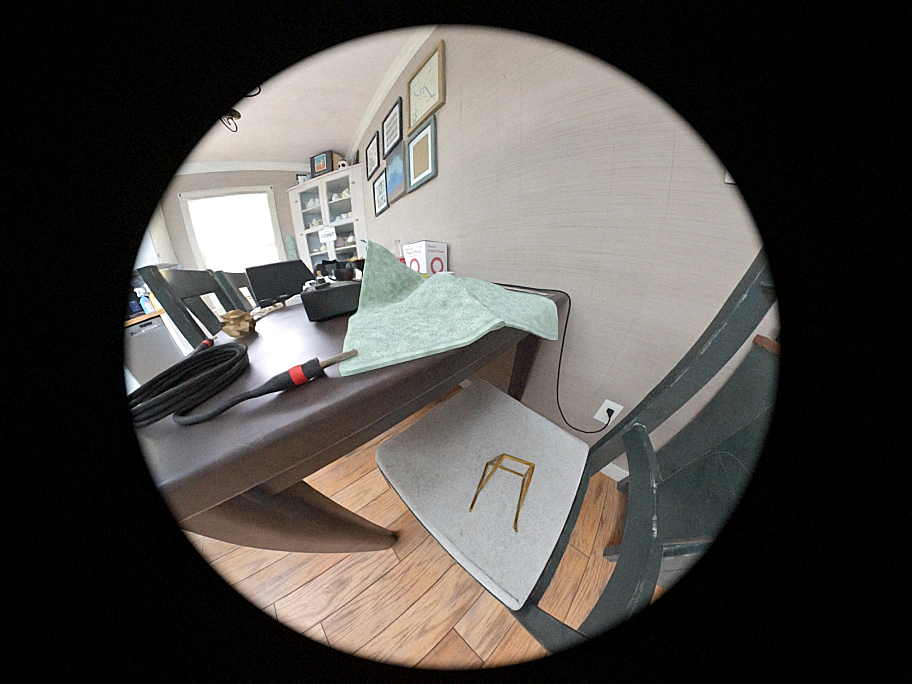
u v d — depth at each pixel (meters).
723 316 0.097
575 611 0.177
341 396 0.087
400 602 0.237
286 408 0.074
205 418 0.052
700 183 0.136
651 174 0.204
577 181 0.337
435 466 0.294
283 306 0.404
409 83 0.457
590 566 0.273
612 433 0.255
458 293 0.205
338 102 0.607
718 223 0.143
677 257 0.241
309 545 0.133
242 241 1.155
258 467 0.052
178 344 0.704
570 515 0.215
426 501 0.234
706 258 0.190
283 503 0.108
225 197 0.840
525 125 0.335
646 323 0.349
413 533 0.426
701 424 0.239
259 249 1.322
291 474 0.111
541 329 0.243
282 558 0.262
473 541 0.178
